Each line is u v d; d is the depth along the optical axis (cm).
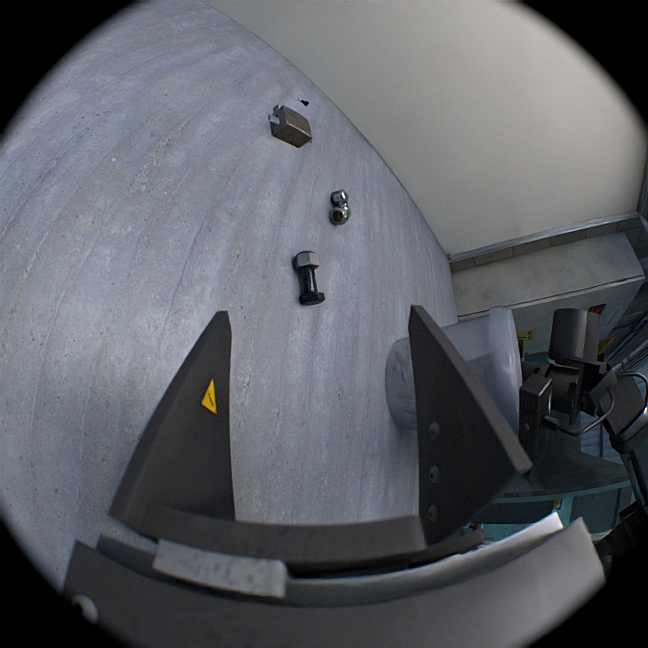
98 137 10.7
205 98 19.0
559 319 22.6
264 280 22.9
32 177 6.8
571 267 74.1
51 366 8.6
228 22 21.9
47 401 8.0
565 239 75.6
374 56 32.8
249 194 22.9
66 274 9.9
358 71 36.9
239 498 16.4
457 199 68.4
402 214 59.6
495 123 40.9
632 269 50.8
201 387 6.8
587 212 52.6
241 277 20.9
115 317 12.5
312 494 22.1
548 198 55.7
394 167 62.2
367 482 29.2
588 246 68.8
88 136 9.9
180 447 5.1
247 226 22.2
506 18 13.7
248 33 26.0
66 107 7.3
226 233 20.3
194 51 17.1
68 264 10.0
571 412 19.1
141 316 14.0
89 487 8.6
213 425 7.3
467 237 83.3
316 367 26.1
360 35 28.1
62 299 9.7
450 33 23.0
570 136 33.2
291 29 27.1
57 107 6.5
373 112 47.0
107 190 12.0
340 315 30.8
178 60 15.5
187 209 17.5
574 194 49.4
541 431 18.8
